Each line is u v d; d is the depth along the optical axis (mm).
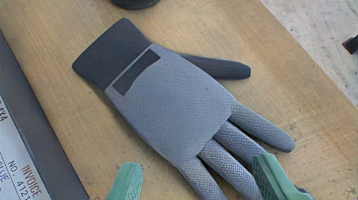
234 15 264
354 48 1290
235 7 267
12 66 225
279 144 213
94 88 240
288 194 92
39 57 250
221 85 227
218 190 201
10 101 179
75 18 263
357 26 1363
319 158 222
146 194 213
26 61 248
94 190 214
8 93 183
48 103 236
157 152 223
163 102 212
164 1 269
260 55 251
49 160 181
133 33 242
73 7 267
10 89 191
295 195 91
